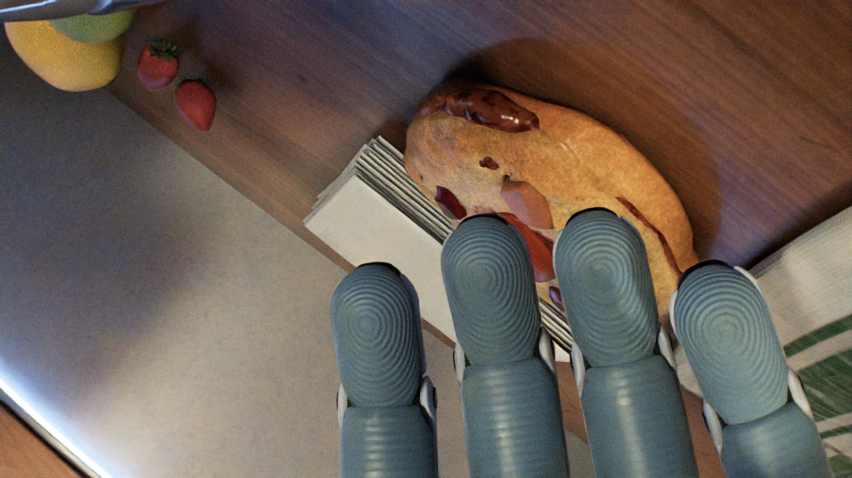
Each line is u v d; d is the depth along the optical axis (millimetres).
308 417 528
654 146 196
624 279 100
